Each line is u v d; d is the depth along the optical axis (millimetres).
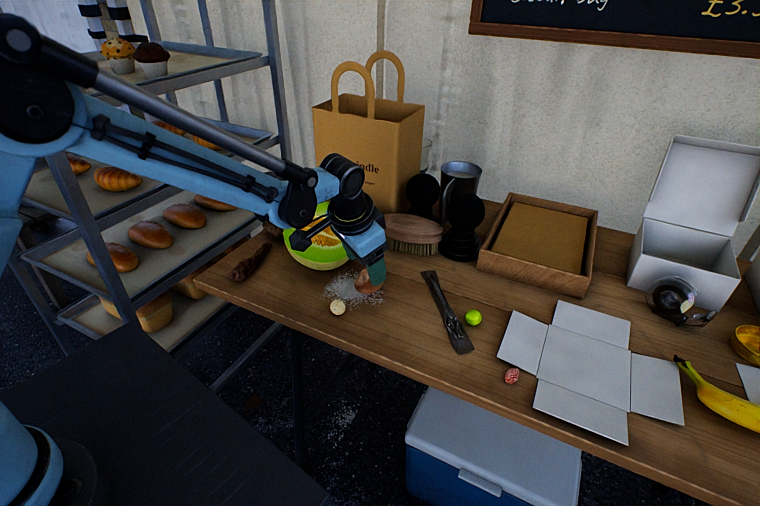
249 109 1422
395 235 845
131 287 1036
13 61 238
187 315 1273
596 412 559
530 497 914
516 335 668
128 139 326
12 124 257
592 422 543
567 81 937
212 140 344
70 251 1158
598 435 538
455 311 725
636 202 1009
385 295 757
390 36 1077
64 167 730
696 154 808
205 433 520
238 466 487
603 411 562
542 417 558
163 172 359
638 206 1012
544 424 551
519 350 645
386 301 744
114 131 310
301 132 1352
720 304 723
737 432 545
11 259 1106
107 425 527
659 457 516
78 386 574
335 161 536
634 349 660
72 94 285
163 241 1168
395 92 1150
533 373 615
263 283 780
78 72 258
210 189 398
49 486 380
